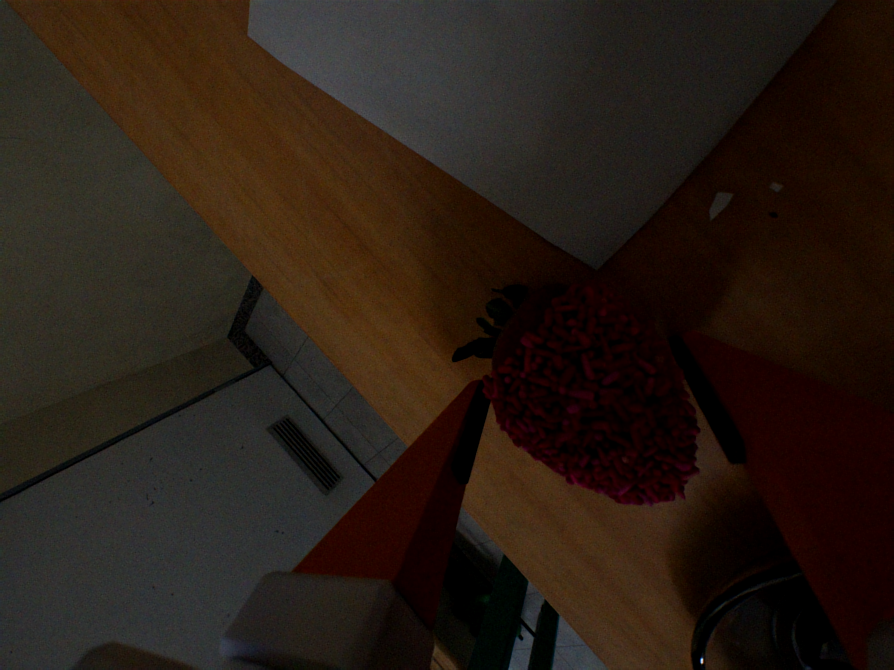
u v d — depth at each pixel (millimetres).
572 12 64
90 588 964
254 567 1208
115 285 945
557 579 125
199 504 1216
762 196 64
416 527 56
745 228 66
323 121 98
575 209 76
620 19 61
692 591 102
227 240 135
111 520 1064
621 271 79
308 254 119
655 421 56
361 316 119
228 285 1321
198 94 114
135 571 1033
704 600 101
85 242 792
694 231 70
